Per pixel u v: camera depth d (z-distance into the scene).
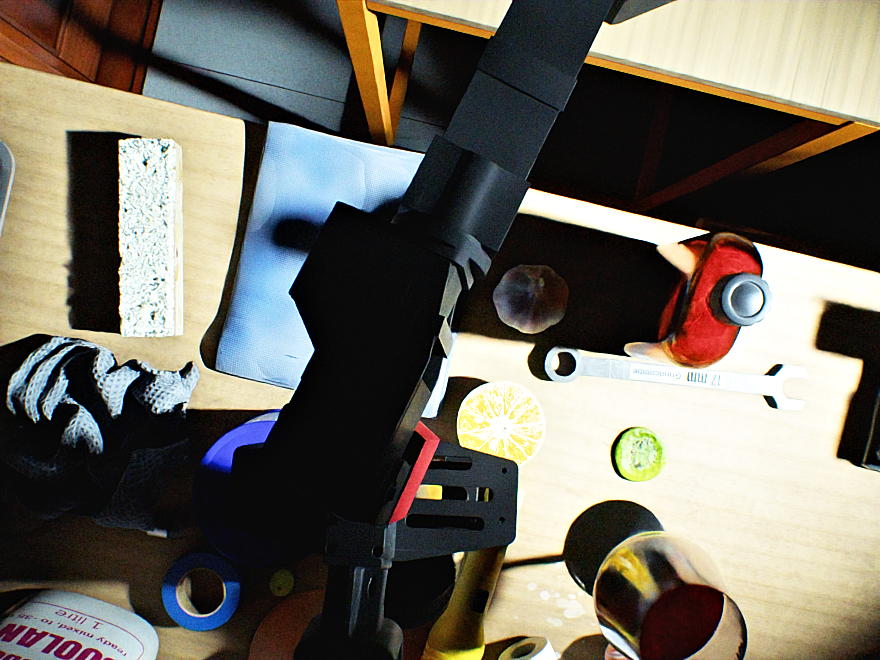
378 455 0.343
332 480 0.345
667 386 0.736
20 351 0.716
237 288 0.714
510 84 0.386
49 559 0.720
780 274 0.738
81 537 0.721
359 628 0.414
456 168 0.375
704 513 0.739
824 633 0.744
